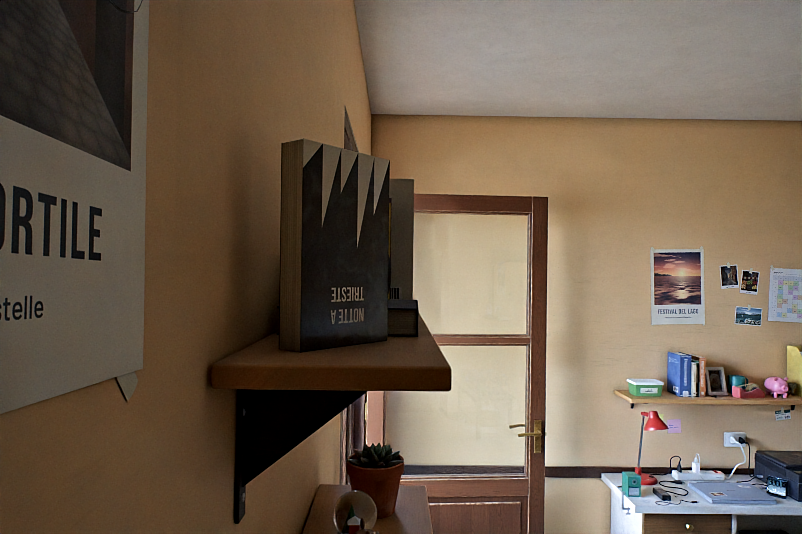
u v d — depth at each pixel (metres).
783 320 3.161
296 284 0.505
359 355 0.489
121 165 0.295
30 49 0.221
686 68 2.392
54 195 0.237
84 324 0.261
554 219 3.155
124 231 0.298
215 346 0.457
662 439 3.155
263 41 0.606
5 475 0.211
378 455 0.956
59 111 0.241
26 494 0.224
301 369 0.436
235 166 0.507
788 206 3.166
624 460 3.152
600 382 3.153
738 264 3.162
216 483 0.465
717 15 1.901
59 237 0.241
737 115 3.081
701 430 3.157
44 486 0.235
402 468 0.958
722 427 3.158
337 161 0.534
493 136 3.155
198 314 0.417
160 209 0.347
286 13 0.729
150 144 0.332
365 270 0.566
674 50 2.202
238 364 0.437
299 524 0.885
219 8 0.456
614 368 3.154
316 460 1.072
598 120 3.160
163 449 0.356
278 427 0.527
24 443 0.222
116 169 0.290
